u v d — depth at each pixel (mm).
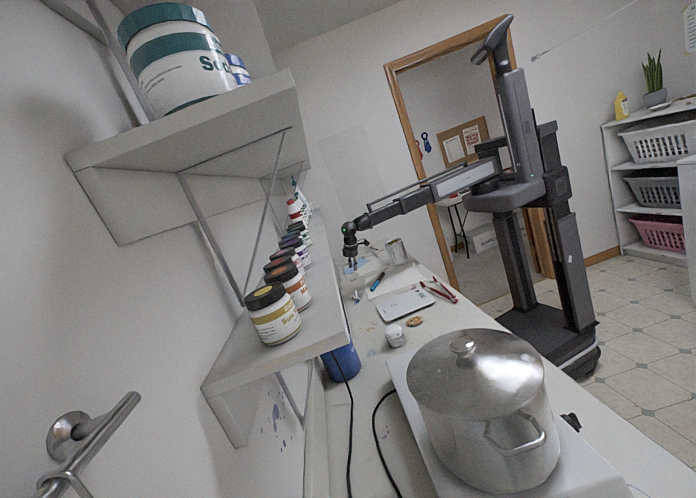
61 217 290
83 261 294
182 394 357
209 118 322
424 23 2176
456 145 3863
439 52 2224
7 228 241
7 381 205
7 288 225
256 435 489
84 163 322
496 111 3822
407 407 701
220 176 763
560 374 724
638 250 2517
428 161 3890
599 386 1653
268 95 322
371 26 2152
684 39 2168
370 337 1182
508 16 1231
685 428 1363
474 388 458
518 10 2210
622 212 2569
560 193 1469
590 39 2294
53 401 225
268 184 1499
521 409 430
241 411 431
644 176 2467
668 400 1484
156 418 307
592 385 1671
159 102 354
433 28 2187
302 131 604
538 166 1440
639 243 2600
